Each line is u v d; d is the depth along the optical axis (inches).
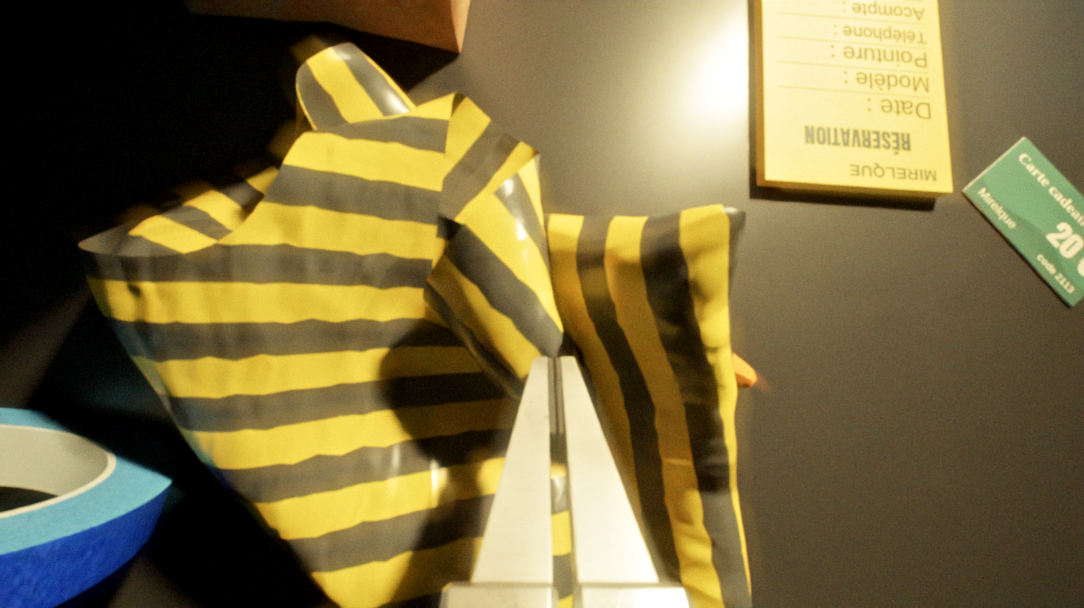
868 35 8.27
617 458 6.89
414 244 5.79
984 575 7.27
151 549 6.87
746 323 7.73
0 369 7.16
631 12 8.51
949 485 7.46
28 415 6.48
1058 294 7.99
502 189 5.06
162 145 7.79
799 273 7.89
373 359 6.19
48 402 7.12
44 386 7.15
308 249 5.29
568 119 8.15
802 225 8.02
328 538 5.43
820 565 7.20
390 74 8.14
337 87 6.32
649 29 8.47
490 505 5.91
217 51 8.08
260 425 5.46
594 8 8.50
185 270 4.97
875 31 8.28
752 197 8.06
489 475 6.26
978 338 7.84
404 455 6.20
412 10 7.64
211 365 5.22
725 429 5.67
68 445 6.23
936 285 7.96
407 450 6.25
